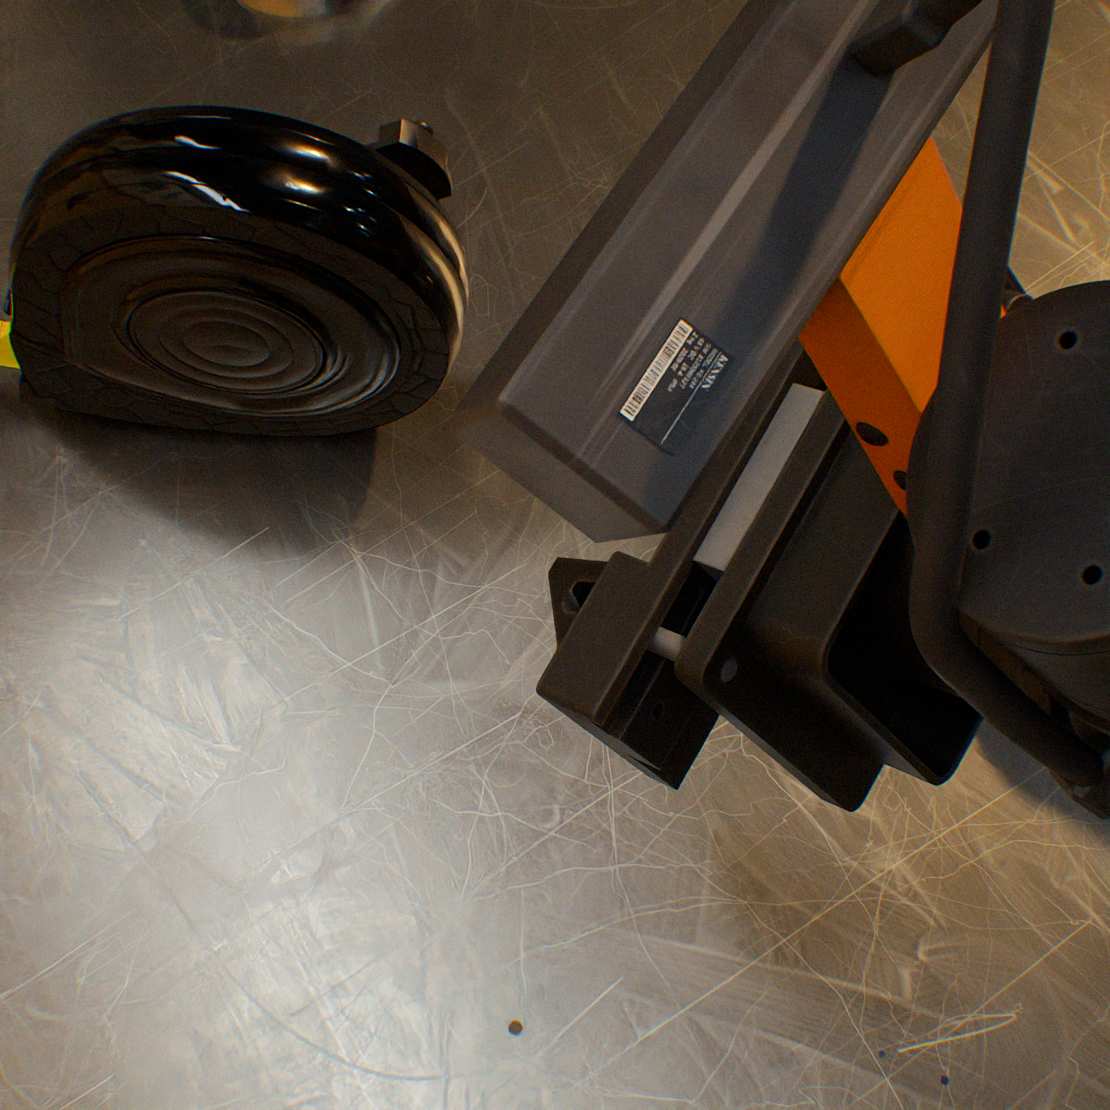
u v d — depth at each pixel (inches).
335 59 26.21
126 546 23.40
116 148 19.72
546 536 23.00
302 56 26.28
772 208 10.93
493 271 24.57
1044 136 24.80
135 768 22.22
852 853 21.14
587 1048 20.50
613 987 20.75
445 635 22.59
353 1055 20.66
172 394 22.82
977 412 10.50
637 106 25.46
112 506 23.64
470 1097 20.38
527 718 22.09
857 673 15.58
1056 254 24.04
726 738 21.81
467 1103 20.36
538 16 26.23
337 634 22.70
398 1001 20.87
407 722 22.19
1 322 23.72
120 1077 20.74
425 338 21.18
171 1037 20.89
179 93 26.20
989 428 11.50
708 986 20.67
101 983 21.20
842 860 21.12
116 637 22.91
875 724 14.66
